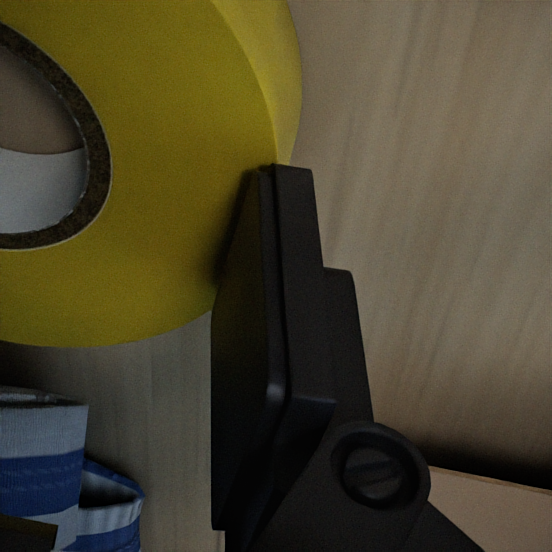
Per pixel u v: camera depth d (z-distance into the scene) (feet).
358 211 0.538
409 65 0.465
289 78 0.451
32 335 0.568
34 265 0.522
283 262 0.378
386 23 0.451
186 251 0.492
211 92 0.418
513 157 0.493
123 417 0.730
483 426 0.658
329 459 0.330
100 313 0.541
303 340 0.353
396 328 0.602
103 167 0.461
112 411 0.727
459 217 0.528
